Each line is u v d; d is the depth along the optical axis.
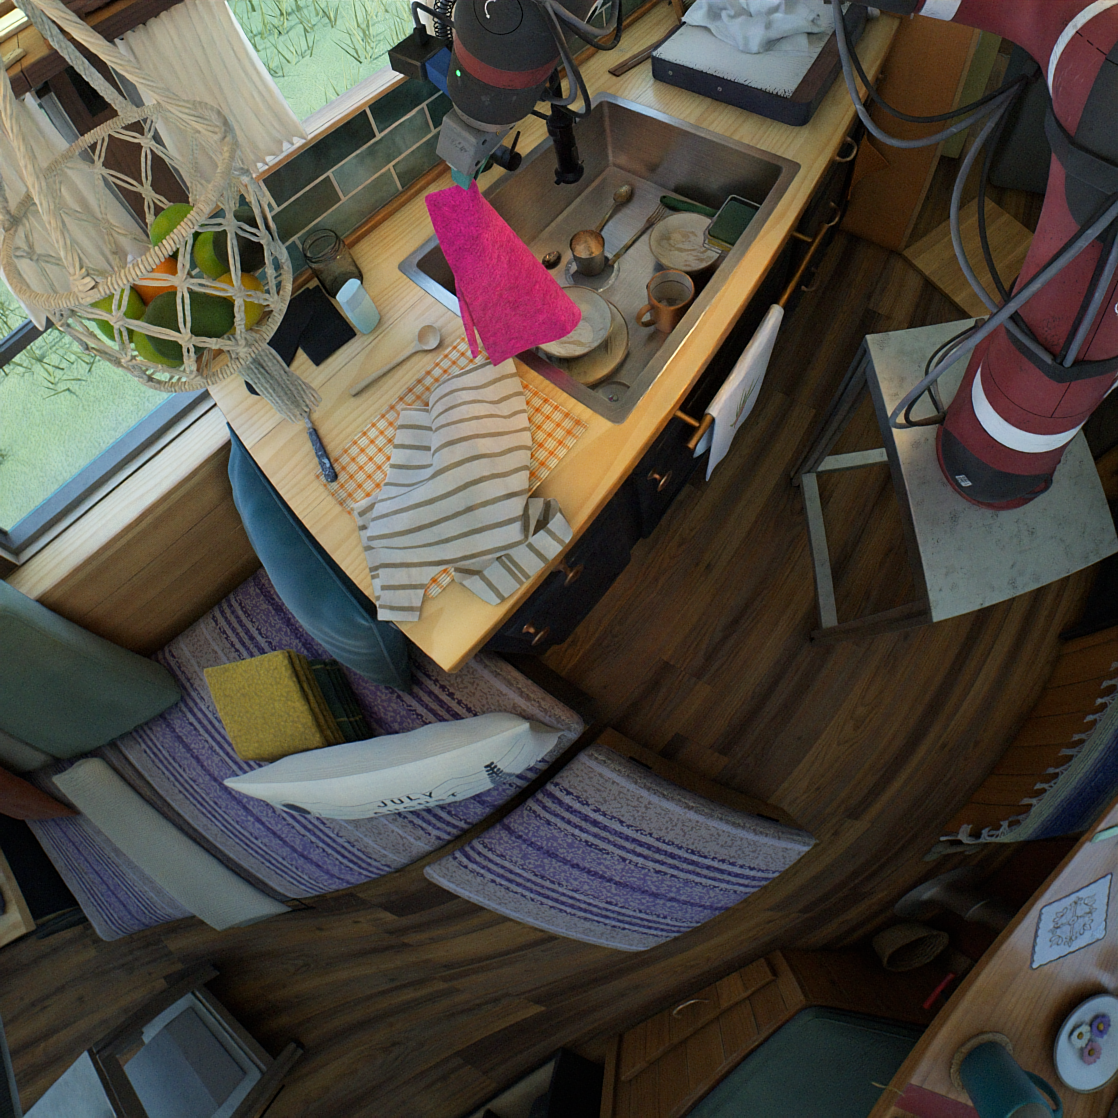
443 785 0.404
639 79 1.334
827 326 1.689
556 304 0.759
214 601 0.791
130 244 0.642
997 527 0.562
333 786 0.365
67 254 0.318
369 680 0.631
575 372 0.954
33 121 0.494
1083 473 0.577
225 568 0.809
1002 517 0.571
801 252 1.294
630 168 1.356
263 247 0.515
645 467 0.846
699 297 0.851
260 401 0.746
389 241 1.005
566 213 1.285
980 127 2.316
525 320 0.739
